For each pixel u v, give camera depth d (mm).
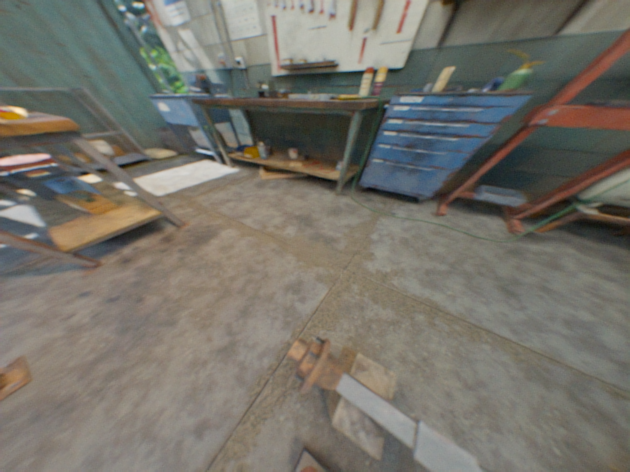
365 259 1016
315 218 1351
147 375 602
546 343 673
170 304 805
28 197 1268
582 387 572
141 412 532
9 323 742
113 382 588
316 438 491
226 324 734
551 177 1196
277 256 1039
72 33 1808
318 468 441
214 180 1954
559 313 763
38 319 755
